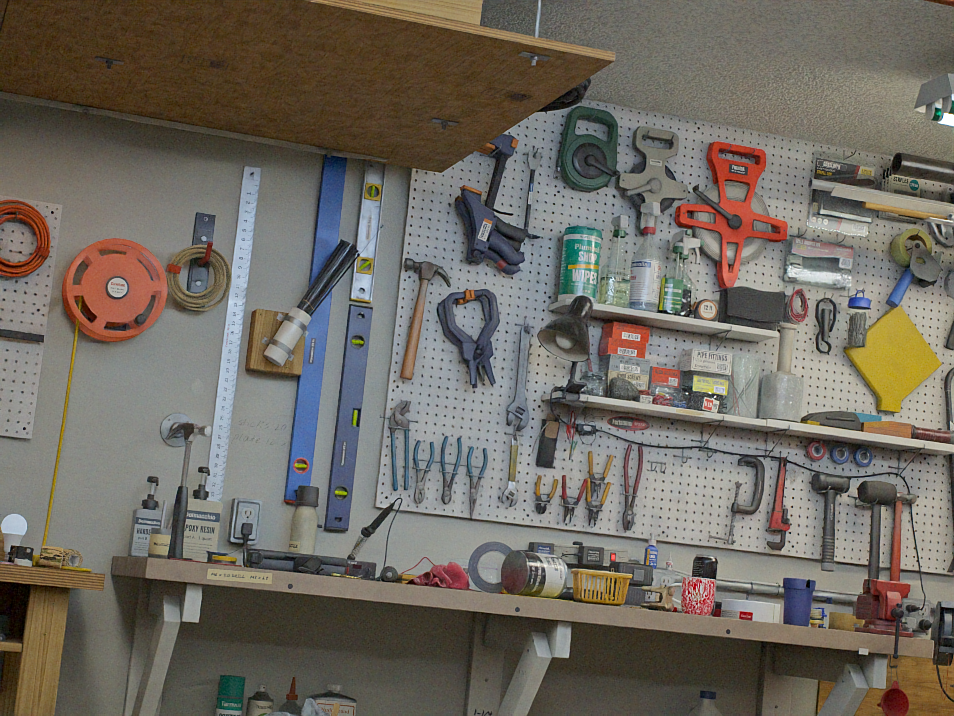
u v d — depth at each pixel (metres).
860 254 5.620
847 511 5.527
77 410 4.900
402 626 5.111
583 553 5.211
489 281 5.254
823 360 5.549
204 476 4.923
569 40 4.870
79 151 4.964
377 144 4.930
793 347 5.523
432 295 5.199
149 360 4.969
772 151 5.562
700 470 5.396
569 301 5.171
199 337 5.015
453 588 4.705
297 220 5.127
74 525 4.871
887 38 4.594
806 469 5.499
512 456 5.204
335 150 5.035
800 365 5.525
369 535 4.999
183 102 4.703
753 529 5.430
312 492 4.973
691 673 5.356
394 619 5.106
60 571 4.265
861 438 5.406
